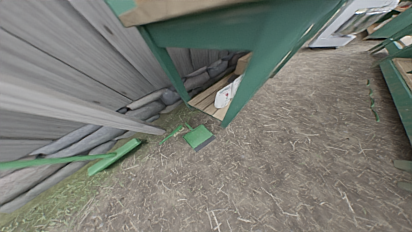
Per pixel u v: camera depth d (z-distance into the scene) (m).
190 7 0.123
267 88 1.052
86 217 0.471
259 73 0.168
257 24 0.124
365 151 0.528
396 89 0.713
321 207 0.404
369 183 0.438
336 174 0.473
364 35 1.947
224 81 0.887
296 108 0.803
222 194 0.471
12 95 0.185
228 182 0.502
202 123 0.809
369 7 1.173
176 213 0.443
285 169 0.513
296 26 0.099
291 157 0.550
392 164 0.475
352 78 0.999
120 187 0.545
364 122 0.646
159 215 0.445
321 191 0.438
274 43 0.121
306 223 0.380
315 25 0.669
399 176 0.442
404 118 0.565
